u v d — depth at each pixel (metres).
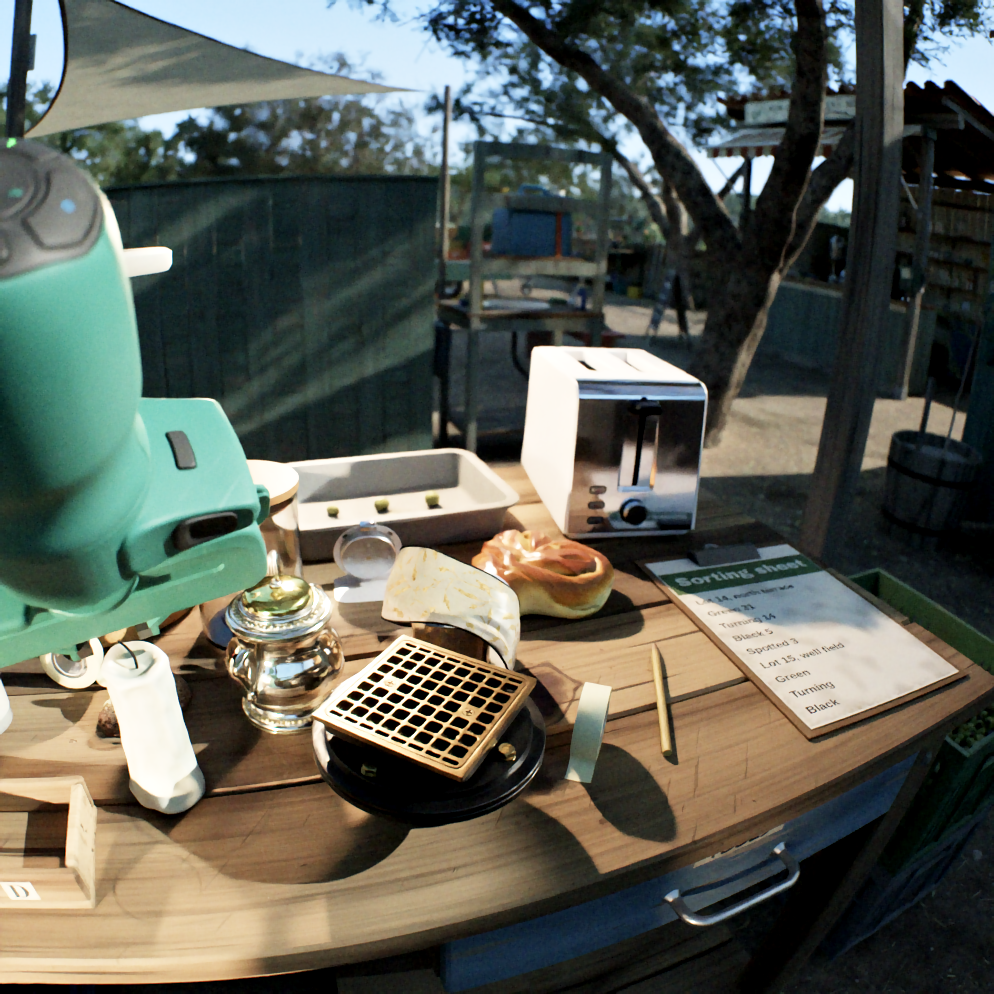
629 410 0.750
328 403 3.159
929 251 7.025
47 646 0.320
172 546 0.276
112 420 0.197
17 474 0.177
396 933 0.335
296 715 0.491
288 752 0.470
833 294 6.297
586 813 0.426
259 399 3.041
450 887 0.367
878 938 1.024
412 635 0.569
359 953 0.332
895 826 0.611
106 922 0.305
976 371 2.721
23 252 0.138
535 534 0.722
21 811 0.362
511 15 3.531
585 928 0.432
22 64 2.105
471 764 0.359
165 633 0.599
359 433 3.265
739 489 3.390
